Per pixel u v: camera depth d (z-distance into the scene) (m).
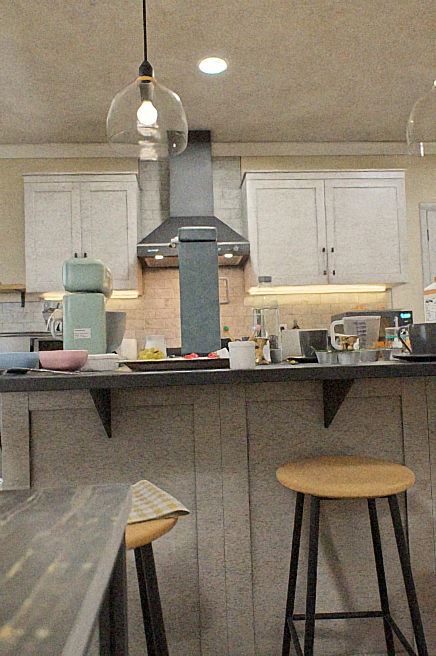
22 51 2.657
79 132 3.641
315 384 1.451
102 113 3.368
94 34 2.537
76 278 1.506
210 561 1.408
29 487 1.386
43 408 1.399
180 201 3.632
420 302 4.009
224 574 1.409
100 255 3.521
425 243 4.020
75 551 0.491
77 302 1.505
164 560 1.409
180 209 3.629
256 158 3.979
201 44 2.650
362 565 1.444
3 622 0.363
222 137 3.810
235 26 2.512
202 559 1.407
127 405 1.414
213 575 1.407
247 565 1.414
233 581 1.409
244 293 3.914
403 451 1.464
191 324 1.591
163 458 1.422
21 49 2.640
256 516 1.431
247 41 2.638
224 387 1.434
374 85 3.127
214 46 2.671
